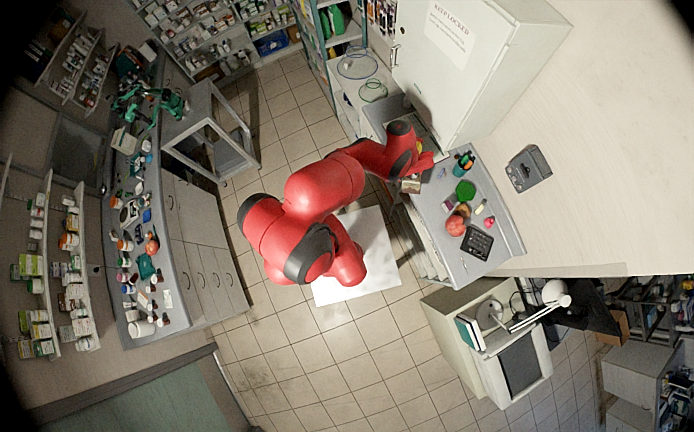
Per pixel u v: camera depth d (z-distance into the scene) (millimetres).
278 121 2176
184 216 1382
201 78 2033
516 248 921
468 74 464
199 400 1339
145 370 966
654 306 1152
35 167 523
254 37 1930
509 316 1111
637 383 960
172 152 1301
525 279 1130
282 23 1946
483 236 974
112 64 1133
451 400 1674
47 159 603
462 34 394
